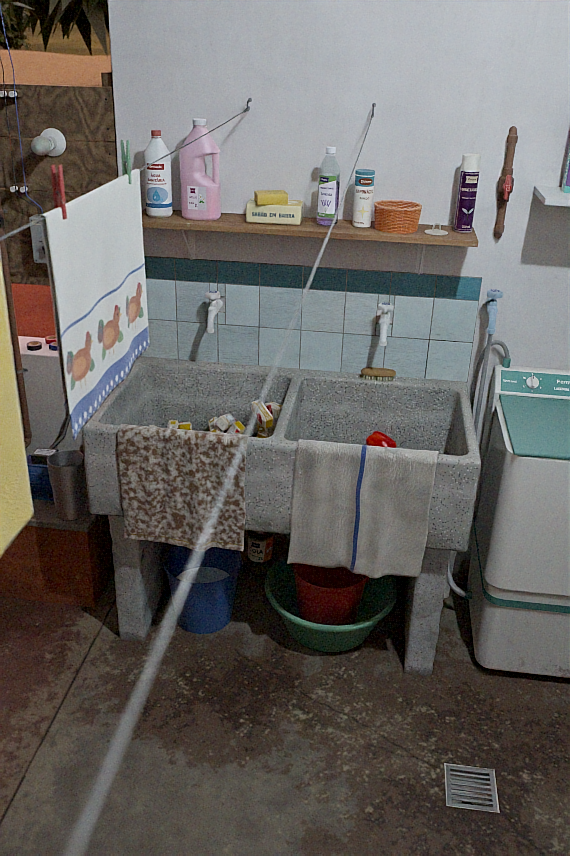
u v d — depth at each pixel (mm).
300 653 2758
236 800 2218
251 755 2359
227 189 2579
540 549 2386
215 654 2742
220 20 2356
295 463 2311
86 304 1224
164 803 2202
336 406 2791
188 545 2478
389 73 2357
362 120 2427
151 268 2727
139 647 2762
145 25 2391
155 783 2261
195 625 2808
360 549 2397
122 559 2631
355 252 2613
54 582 2914
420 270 2605
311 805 2210
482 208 2494
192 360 2859
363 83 2379
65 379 1166
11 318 2864
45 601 2963
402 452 2256
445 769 2332
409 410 2759
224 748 2380
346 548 2421
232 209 2606
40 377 2992
